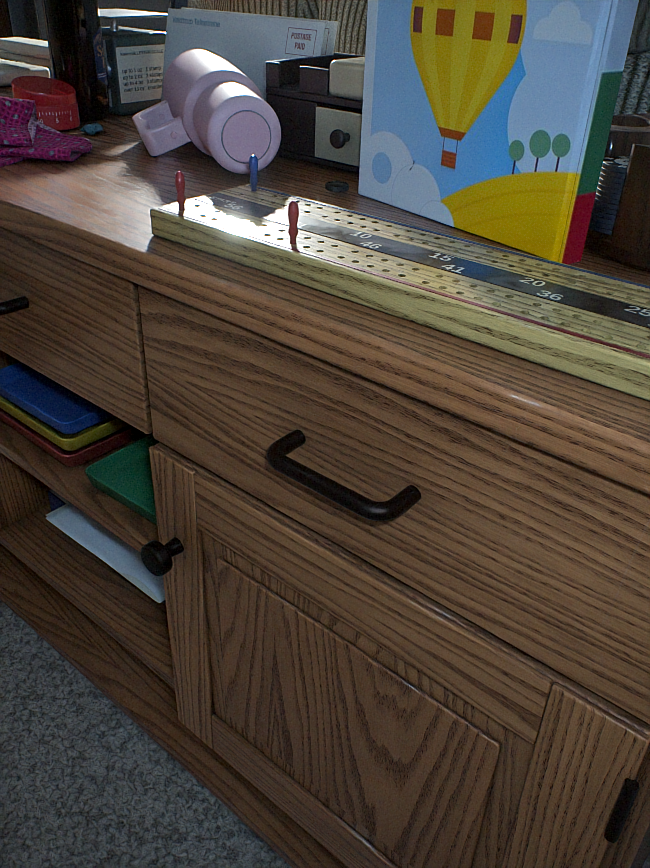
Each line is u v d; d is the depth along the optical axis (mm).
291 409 489
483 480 406
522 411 354
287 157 754
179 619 705
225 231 490
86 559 992
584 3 439
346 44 961
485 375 369
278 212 527
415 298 412
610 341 361
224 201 547
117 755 991
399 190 605
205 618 675
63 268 607
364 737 576
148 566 636
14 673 1099
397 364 393
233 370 513
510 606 429
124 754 993
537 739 450
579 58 451
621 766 414
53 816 919
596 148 470
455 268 440
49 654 1130
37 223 576
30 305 669
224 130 635
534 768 461
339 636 551
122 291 564
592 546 377
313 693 600
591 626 397
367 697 552
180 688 765
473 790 512
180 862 877
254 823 841
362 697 557
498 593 431
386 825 605
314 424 480
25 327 692
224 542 598
